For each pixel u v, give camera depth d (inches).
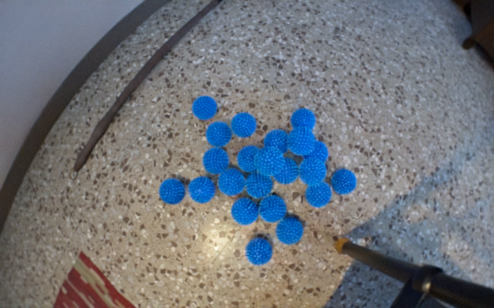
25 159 20.68
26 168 21.41
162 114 23.15
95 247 19.81
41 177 21.61
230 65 24.44
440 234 19.64
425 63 25.05
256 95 23.50
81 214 20.63
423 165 21.59
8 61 12.62
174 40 23.73
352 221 20.42
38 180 21.52
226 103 23.31
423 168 21.51
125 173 21.70
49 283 18.36
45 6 12.95
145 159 22.03
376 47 25.35
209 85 23.86
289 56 24.71
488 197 20.32
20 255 18.95
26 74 15.68
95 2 18.15
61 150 22.43
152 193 21.23
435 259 18.98
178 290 19.00
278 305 18.65
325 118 22.86
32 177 21.61
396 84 24.00
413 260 19.15
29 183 21.41
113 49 25.48
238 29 25.81
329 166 21.70
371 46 25.36
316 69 24.29
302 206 20.86
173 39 23.61
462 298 4.75
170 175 21.64
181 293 18.93
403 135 22.43
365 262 13.42
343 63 24.55
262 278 19.33
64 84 21.48
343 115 22.95
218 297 18.88
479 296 4.07
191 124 22.83
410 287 7.86
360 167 21.64
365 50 25.15
